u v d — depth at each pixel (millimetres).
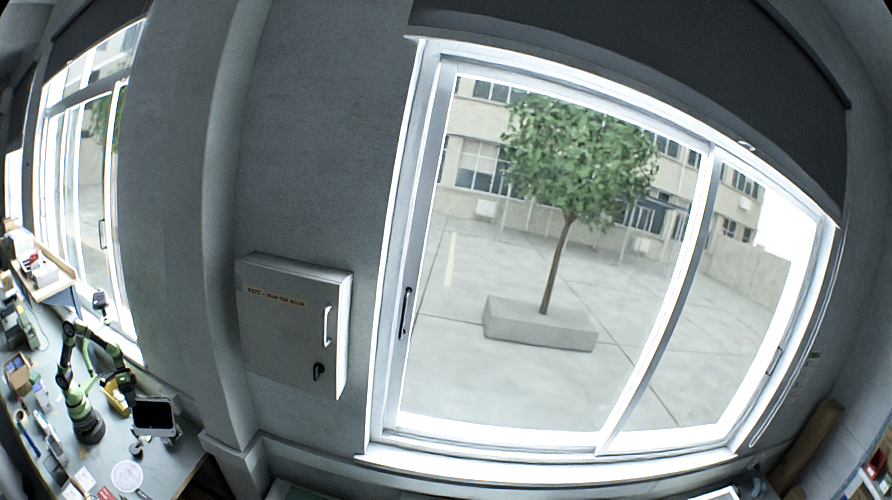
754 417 800
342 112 573
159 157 606
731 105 485
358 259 656
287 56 537
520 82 632
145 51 507
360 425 792
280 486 844
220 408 675
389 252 716
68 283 618
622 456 887
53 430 324
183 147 482
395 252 716
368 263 657
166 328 761
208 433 723
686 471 818
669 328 747
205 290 571
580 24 479
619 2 451
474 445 918
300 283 588
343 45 531
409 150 652
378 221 632
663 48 472
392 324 767
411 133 641
